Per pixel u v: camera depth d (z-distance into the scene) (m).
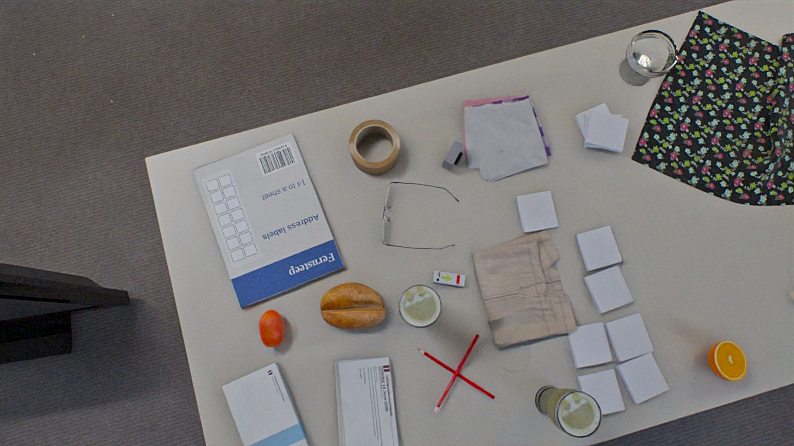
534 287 1.054
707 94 1.132
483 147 1.100
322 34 1.963
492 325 1.037
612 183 1.100
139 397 1.741
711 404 1.024
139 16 1.976
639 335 1.036
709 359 1.006
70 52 1.951
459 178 1.102
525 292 1.052
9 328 1.760
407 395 1.027
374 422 1.008
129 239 1.831
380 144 1.115
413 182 1.101
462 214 1.089
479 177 1.102
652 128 1.119
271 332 1.002
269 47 1.954
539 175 1.103
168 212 1.090
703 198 1.094
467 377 1.033
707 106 1.127
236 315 1.054
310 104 1.916
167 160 1.109
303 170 1.093
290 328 1.050
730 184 1.098
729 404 1.735
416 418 1.020
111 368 1.757
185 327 1.050
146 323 1.782
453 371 1.029
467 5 1.982
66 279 1.496
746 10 1.167
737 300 1.058
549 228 1.083
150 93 1.923
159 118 1.907
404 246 1.078
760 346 1.043
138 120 1.906
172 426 1.725
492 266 1.059
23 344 1.751
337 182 1.101
